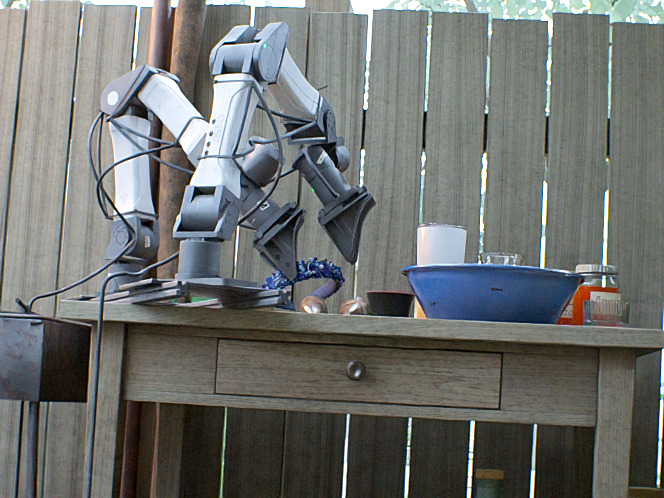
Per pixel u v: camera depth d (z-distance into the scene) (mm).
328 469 2624
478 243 2646
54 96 2781
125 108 2431
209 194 2014
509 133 2666
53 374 2147
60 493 2677
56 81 2785
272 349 2039
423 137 2704
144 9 2782
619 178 2630
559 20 2682
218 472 2647
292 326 1985
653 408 2569
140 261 2435
